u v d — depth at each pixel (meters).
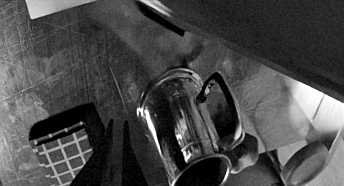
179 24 0.197
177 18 0.172
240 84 0.554
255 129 0.640
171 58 0.481
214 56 0.502
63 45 0.420
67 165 0.516
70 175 0.531
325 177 0.696
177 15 0.171
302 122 0.673
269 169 0.881
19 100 0.449
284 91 0.598
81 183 0.238
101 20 0.415
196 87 0.498
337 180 0.663
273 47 0.114
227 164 0.447
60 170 0.518
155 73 0.489
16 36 0.395
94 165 0.251
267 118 0.631
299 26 0.103
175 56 0.481
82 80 0.459
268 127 0.649
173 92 0.479
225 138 0.607
